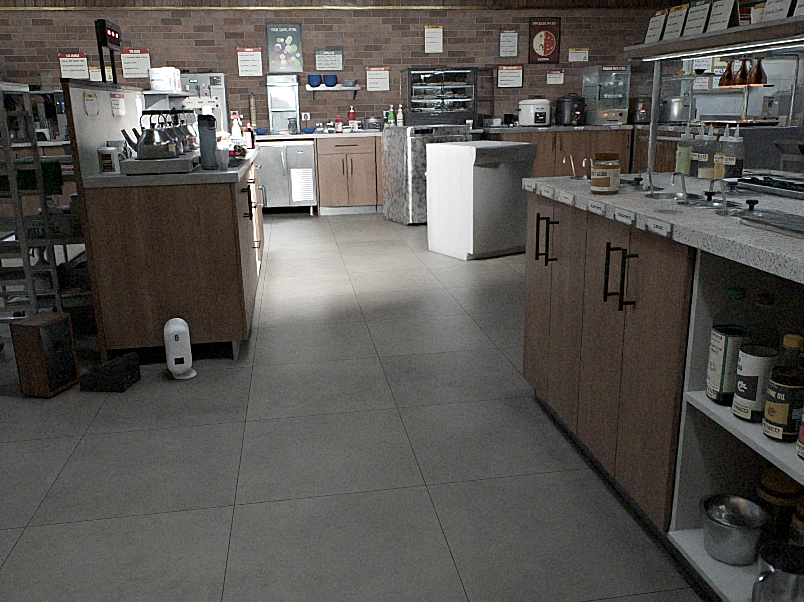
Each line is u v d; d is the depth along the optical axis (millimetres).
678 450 1712
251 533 1984
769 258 1280
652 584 1738
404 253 5710
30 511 2119
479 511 2066
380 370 3189
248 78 7991
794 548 1488
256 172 5194
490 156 5170
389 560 1853
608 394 2041
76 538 1980
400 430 2594
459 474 2276
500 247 5452
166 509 2114
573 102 8082
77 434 2621
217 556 1885
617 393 1982
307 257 5642
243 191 3487
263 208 8369
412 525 2005
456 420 2666
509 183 5362
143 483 2265
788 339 1360
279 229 6983
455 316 3977
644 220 1727
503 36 8315
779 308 1636
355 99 8238
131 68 7747
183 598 1726
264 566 1840
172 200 3119
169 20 7705
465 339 3584
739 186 2161
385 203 7387
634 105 8309
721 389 1562
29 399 2953
